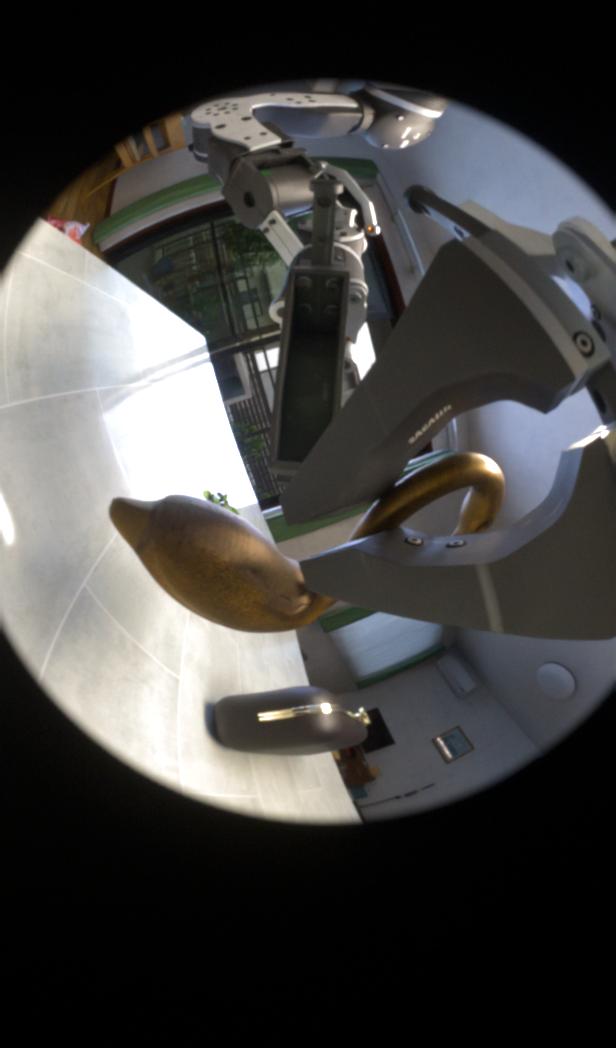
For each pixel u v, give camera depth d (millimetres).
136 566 137
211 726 95
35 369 67
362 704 2498
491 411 1630
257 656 267
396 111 74
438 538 67
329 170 121
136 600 118
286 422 109
